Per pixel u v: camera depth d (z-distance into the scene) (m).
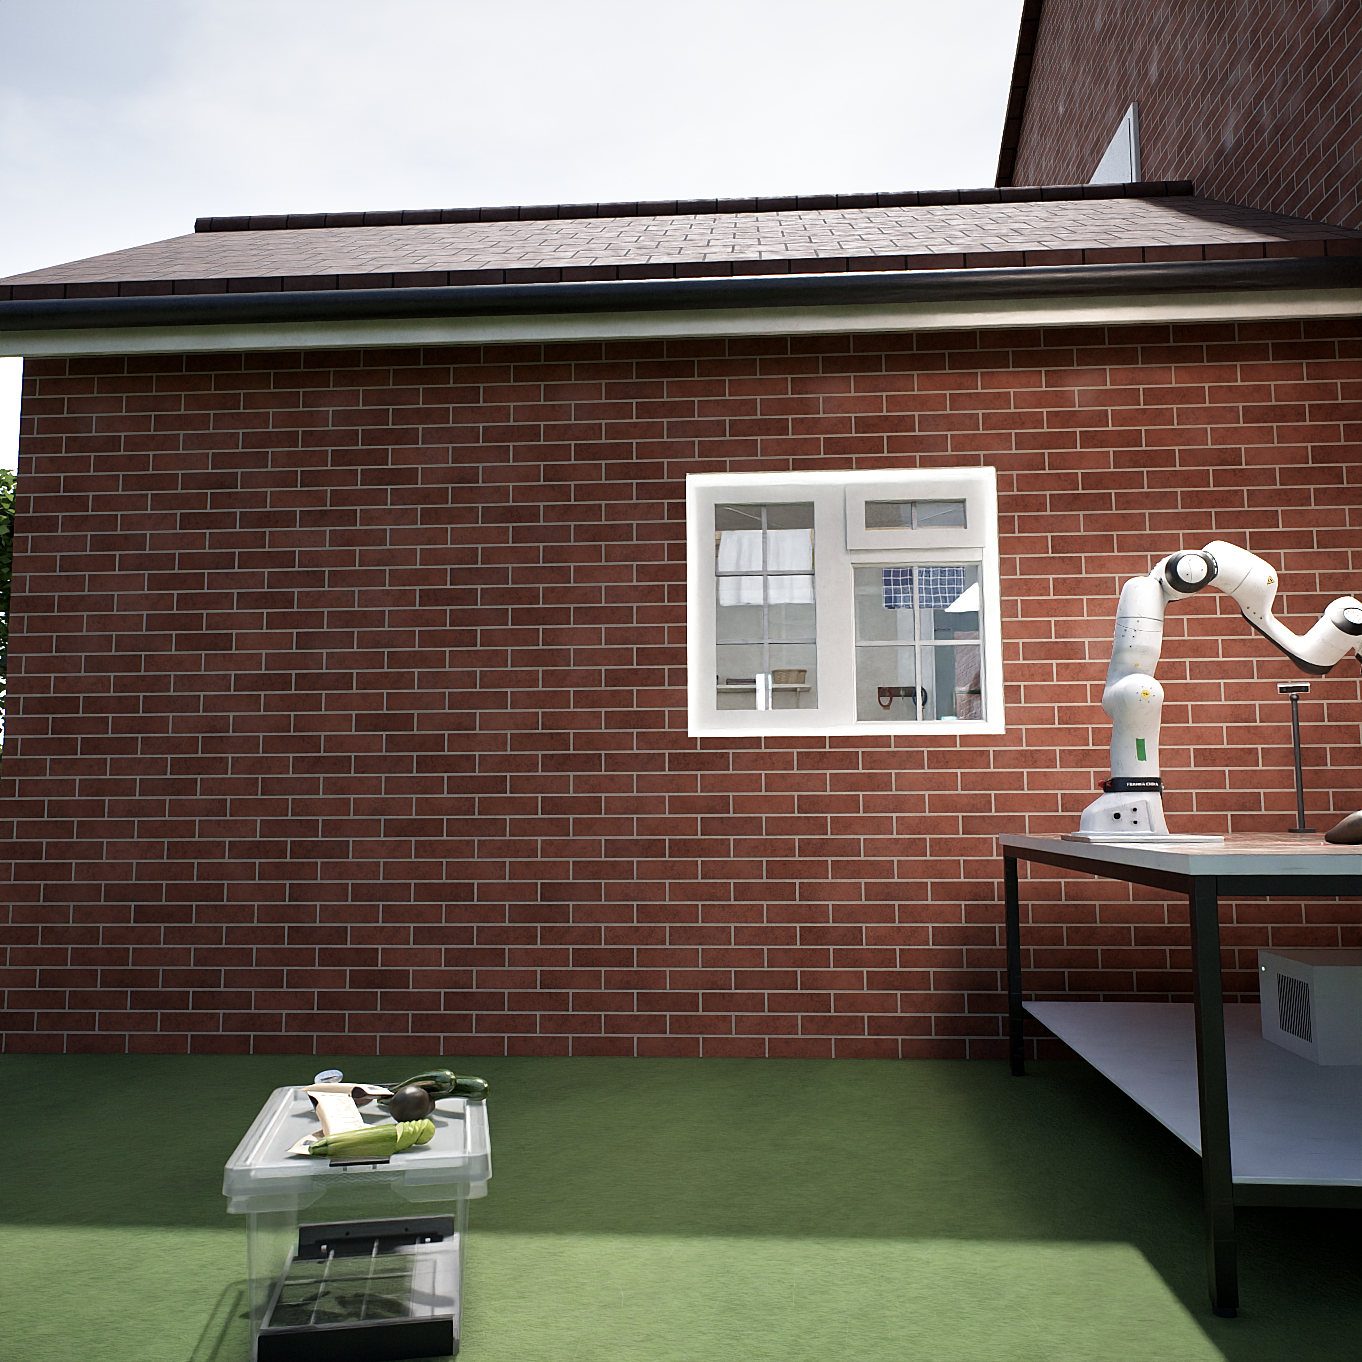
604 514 4.321
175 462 4.445
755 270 4.171
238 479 4.423
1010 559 4.211
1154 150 6.411
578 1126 3.209
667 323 4.172
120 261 4.966
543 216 6.061
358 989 4.201
